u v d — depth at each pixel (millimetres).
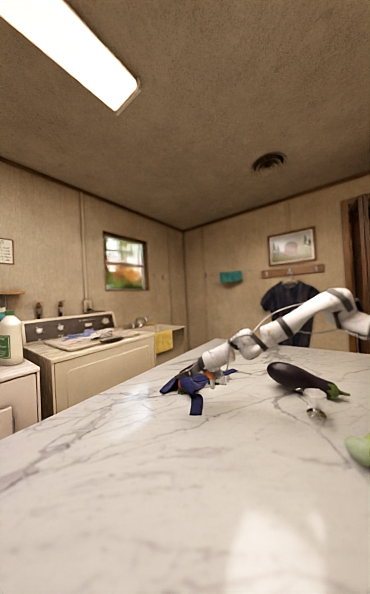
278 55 856
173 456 527
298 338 2067
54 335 1388
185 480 457
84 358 1045
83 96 986
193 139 1294
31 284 1472
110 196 1955
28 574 312
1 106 1014
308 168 1668
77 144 1285
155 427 648
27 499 431
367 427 598
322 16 741
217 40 795
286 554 320
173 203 2171
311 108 1116
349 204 1847
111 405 797
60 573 311
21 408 773
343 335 1896
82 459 533
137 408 765
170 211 2371
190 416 697
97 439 606
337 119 1197
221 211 2447
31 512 404
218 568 307
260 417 672
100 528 369
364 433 574
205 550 330
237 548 330
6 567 321
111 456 538
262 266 2354
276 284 2219
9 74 875
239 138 1305
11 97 973
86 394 1041
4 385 736
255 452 526
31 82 911
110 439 603
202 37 783
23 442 610
